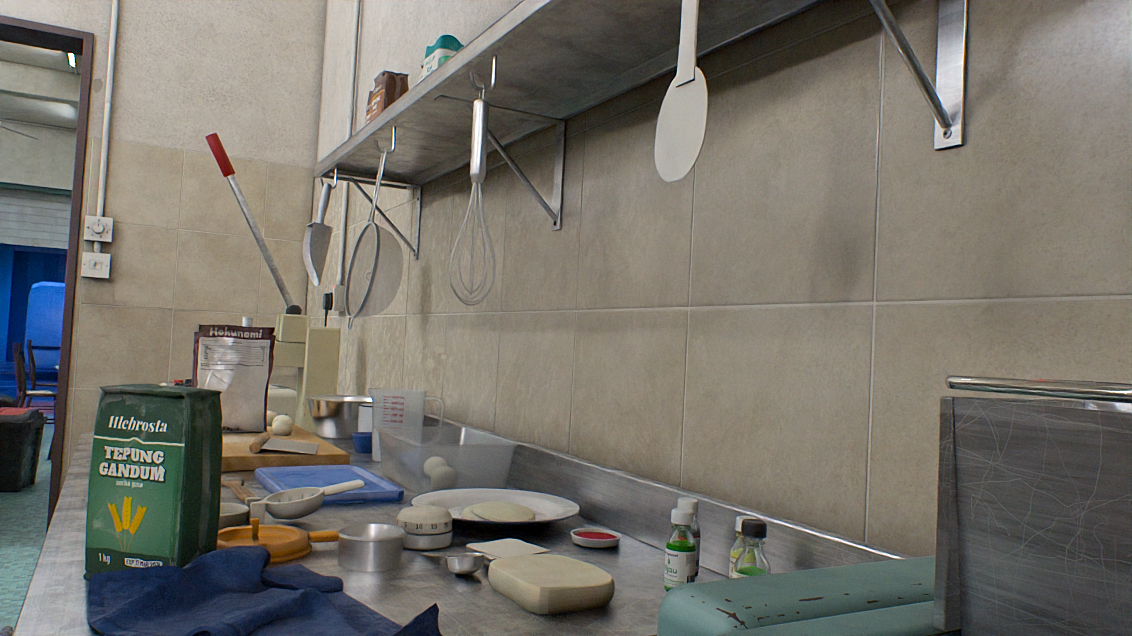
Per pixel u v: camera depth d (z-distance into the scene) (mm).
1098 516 272
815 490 863
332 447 1616
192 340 3082
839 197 860
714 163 1048
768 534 874
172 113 3063
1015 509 297
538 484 1346
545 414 1412
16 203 9390
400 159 1916
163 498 770
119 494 781
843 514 829
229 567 734
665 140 709
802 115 916
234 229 3156
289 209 3253
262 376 1798
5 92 7149
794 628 310
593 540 1021
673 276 1110
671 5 984
